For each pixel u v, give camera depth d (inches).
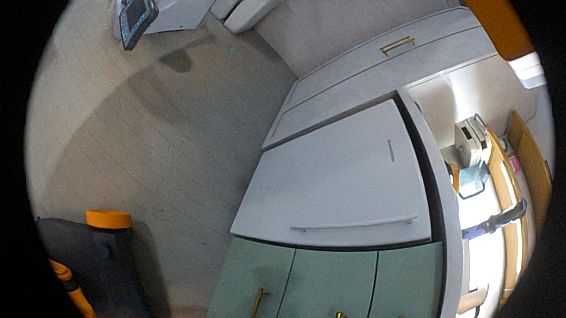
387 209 13.15
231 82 41.82
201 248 23.77
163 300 13.38
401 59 26.19
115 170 16.19
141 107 22.02
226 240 28.14
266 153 39.47
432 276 6.28
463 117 19.37
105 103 15.70
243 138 39.90
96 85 13.70
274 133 43.83
